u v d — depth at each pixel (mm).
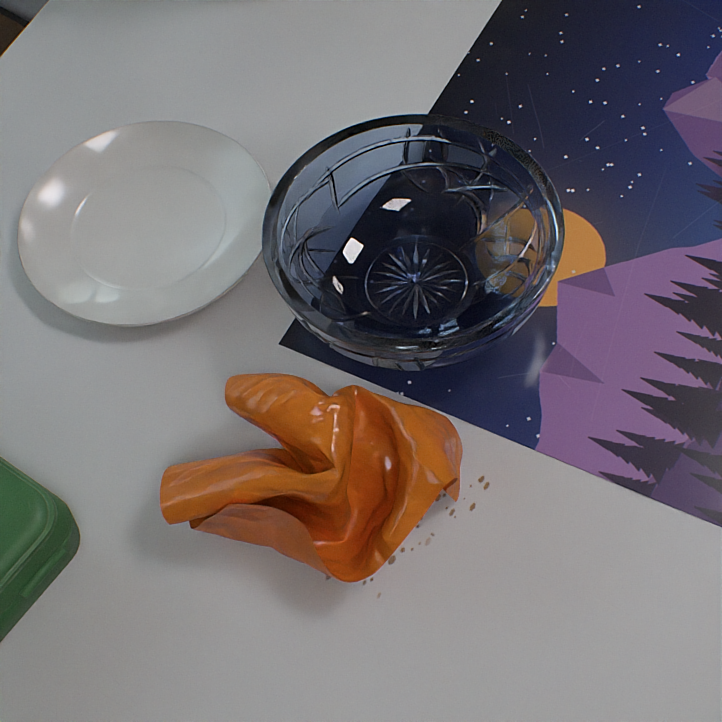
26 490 682
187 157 860
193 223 838
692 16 888
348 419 670
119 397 785
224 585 717
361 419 718
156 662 699
